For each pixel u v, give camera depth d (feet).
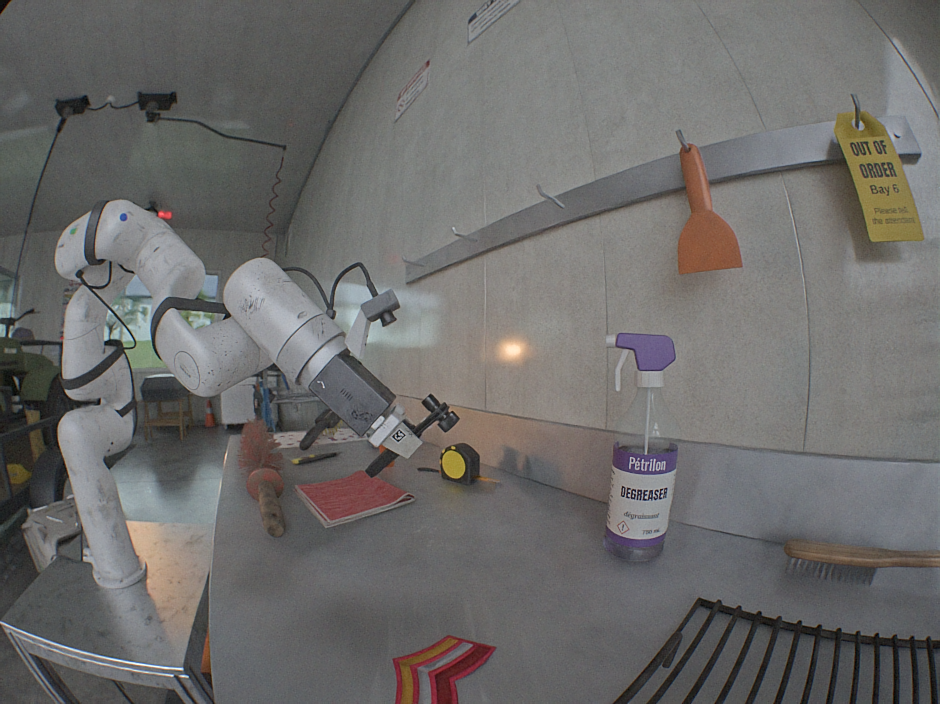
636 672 0.512
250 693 0.379
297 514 1.377
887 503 0.503
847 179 0.623
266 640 0.570
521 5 1.916
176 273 0.903
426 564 1.079
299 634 0.630
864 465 0.620
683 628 0.621
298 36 4.658
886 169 0.403
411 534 1.306
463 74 2.647
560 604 0.834
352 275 5.024
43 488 2.008
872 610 0.300
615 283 1.607
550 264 1.942
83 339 0.885
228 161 9.208
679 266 1.162
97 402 1.164
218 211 12.989
